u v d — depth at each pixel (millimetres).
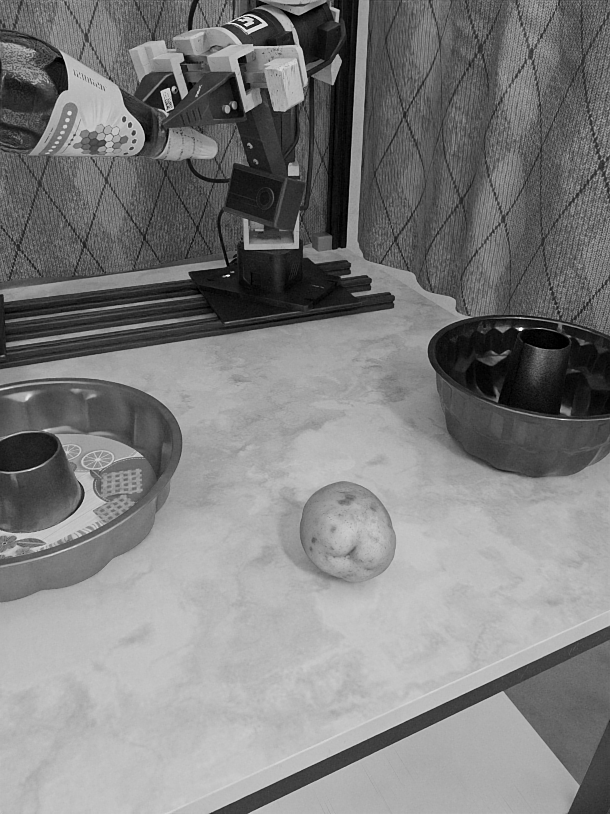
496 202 869
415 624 484
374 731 430
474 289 941
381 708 426
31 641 466
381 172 1075
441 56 920
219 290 949
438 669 452
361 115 1235
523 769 940
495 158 845
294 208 607
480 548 553
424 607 498
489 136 841
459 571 530
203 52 508
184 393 763
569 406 729
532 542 560
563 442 579
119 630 475
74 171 996
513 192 849
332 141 1129
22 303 928
